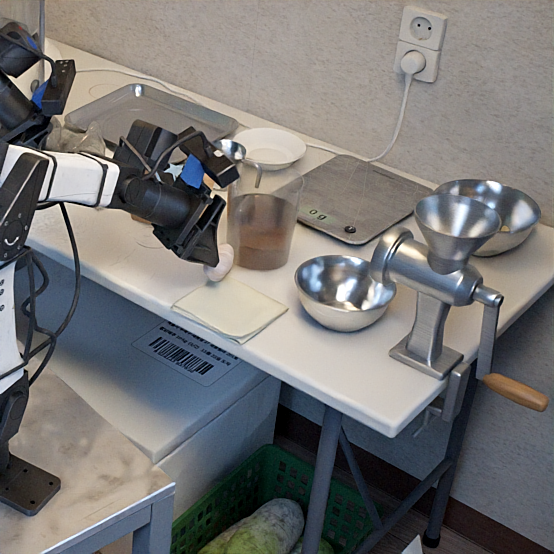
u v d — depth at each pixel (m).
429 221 1.538
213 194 1.995
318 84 2.131
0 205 1.325
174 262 1.823
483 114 1.926
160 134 1.573
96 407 2.124
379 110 2.062
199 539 2.297
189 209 1.623
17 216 1.324
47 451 1.577
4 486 1.509
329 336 1.663
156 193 1.591
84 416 1.635
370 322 1.640
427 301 1.560
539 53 1.820
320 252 1.843
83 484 1.525
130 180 1.510
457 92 1.943
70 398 1.668
